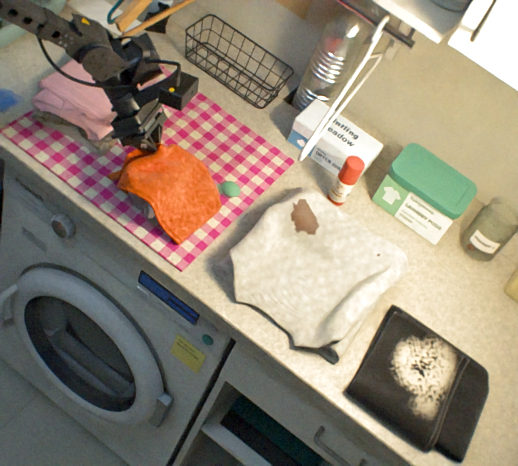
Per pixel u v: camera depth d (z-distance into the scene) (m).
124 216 1.484
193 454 2.115
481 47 1.287
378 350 1.448
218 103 1.761
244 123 1.746
